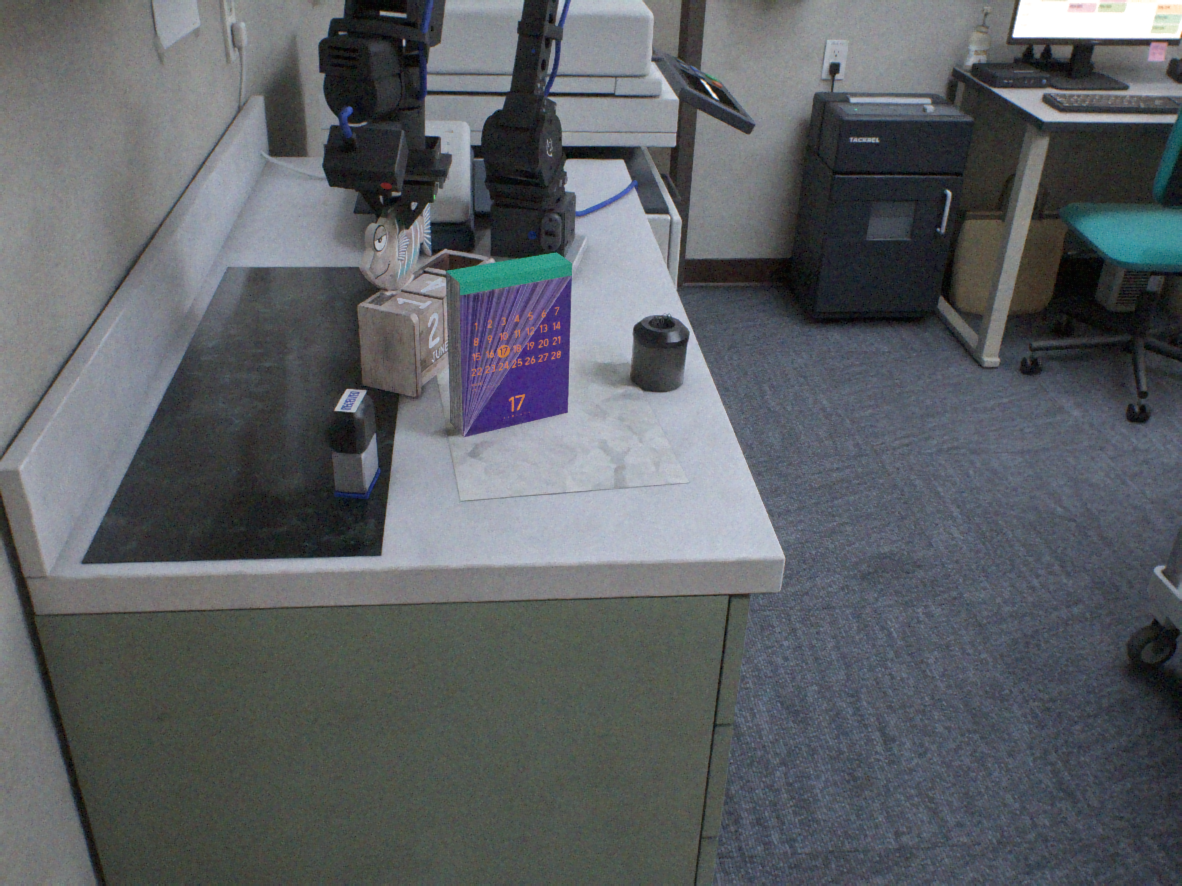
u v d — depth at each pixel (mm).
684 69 2278
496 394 1088
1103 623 2334
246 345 1250
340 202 1683
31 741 914
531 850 1093
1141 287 3706
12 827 875
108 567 898
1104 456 2931
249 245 1518
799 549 2525
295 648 942
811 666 2188
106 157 1125
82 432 966
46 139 968
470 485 1019
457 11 1805
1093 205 3252
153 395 1147
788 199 3716
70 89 1027
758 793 1906
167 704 960
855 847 1815
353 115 1035
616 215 1675
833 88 3527
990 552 2540
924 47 3507
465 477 1031
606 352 1268
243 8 1810
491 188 1434
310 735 992
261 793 1022
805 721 2058
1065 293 3896
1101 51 3564
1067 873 1786
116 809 1016
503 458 1062
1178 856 1822
